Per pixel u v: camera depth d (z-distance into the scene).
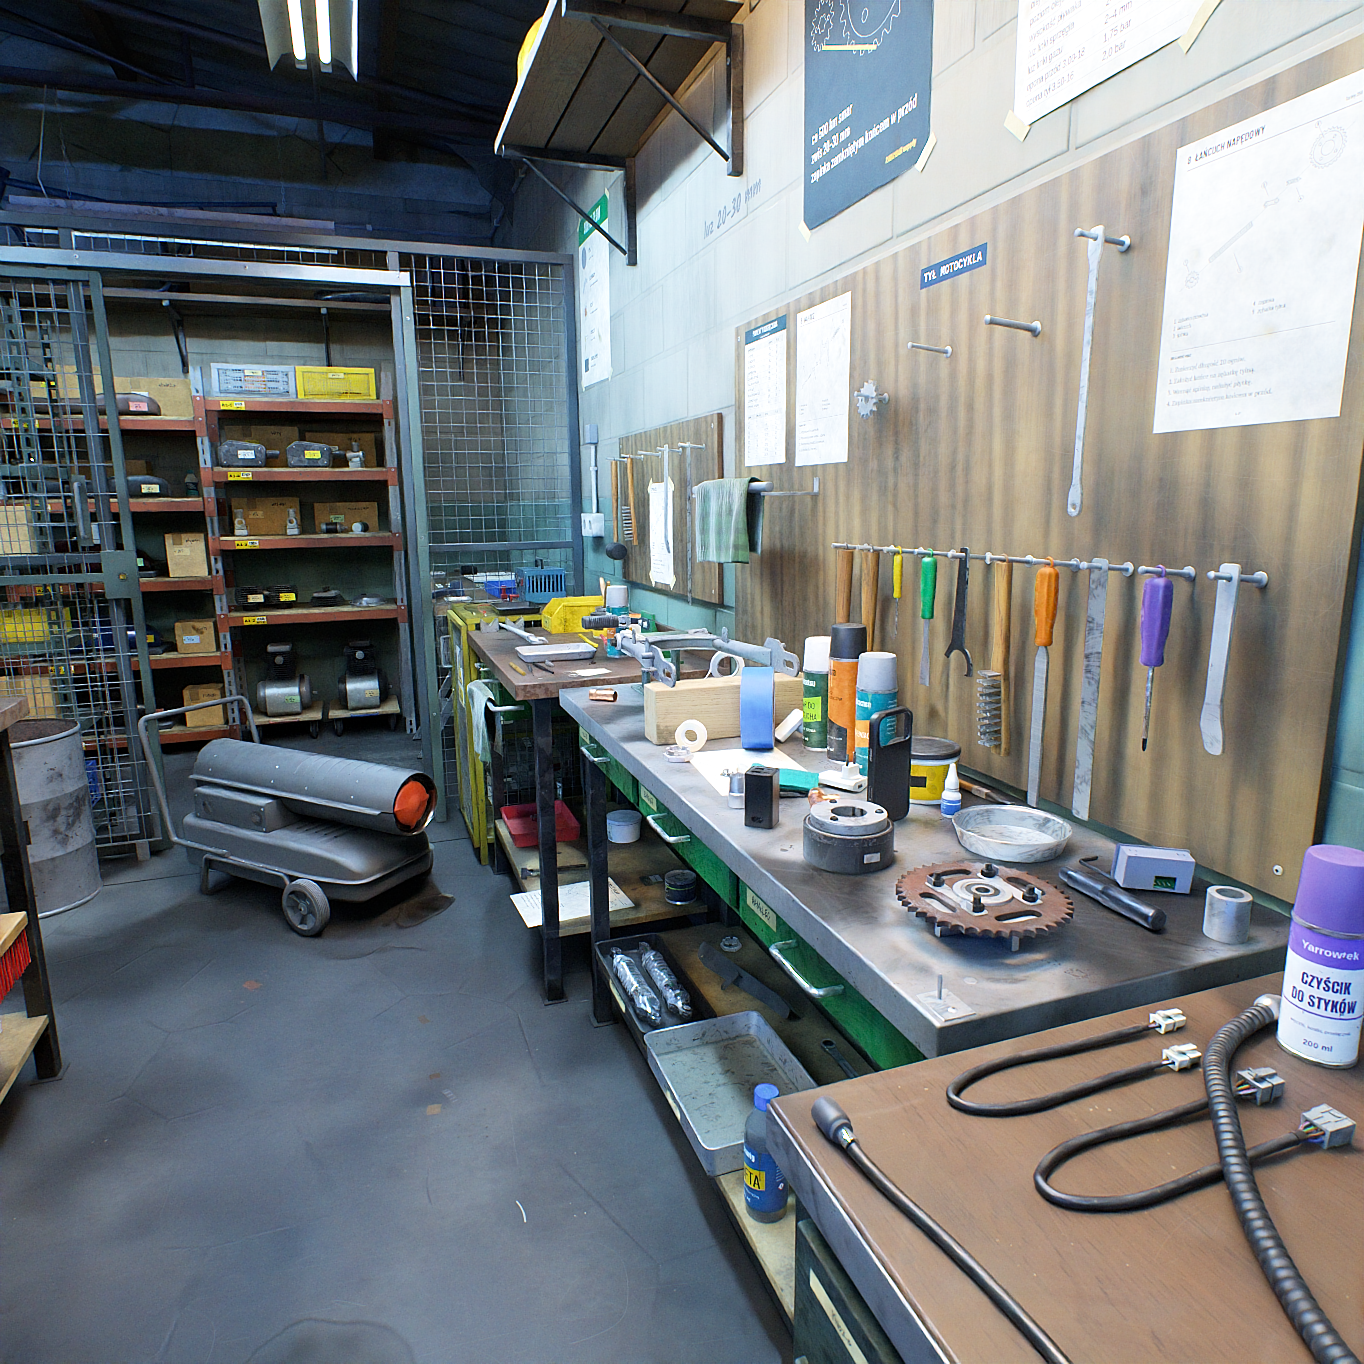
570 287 3.540
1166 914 0.944
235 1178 1.754
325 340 4.920
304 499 5.216
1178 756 1.034
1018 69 1.208
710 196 2.221
